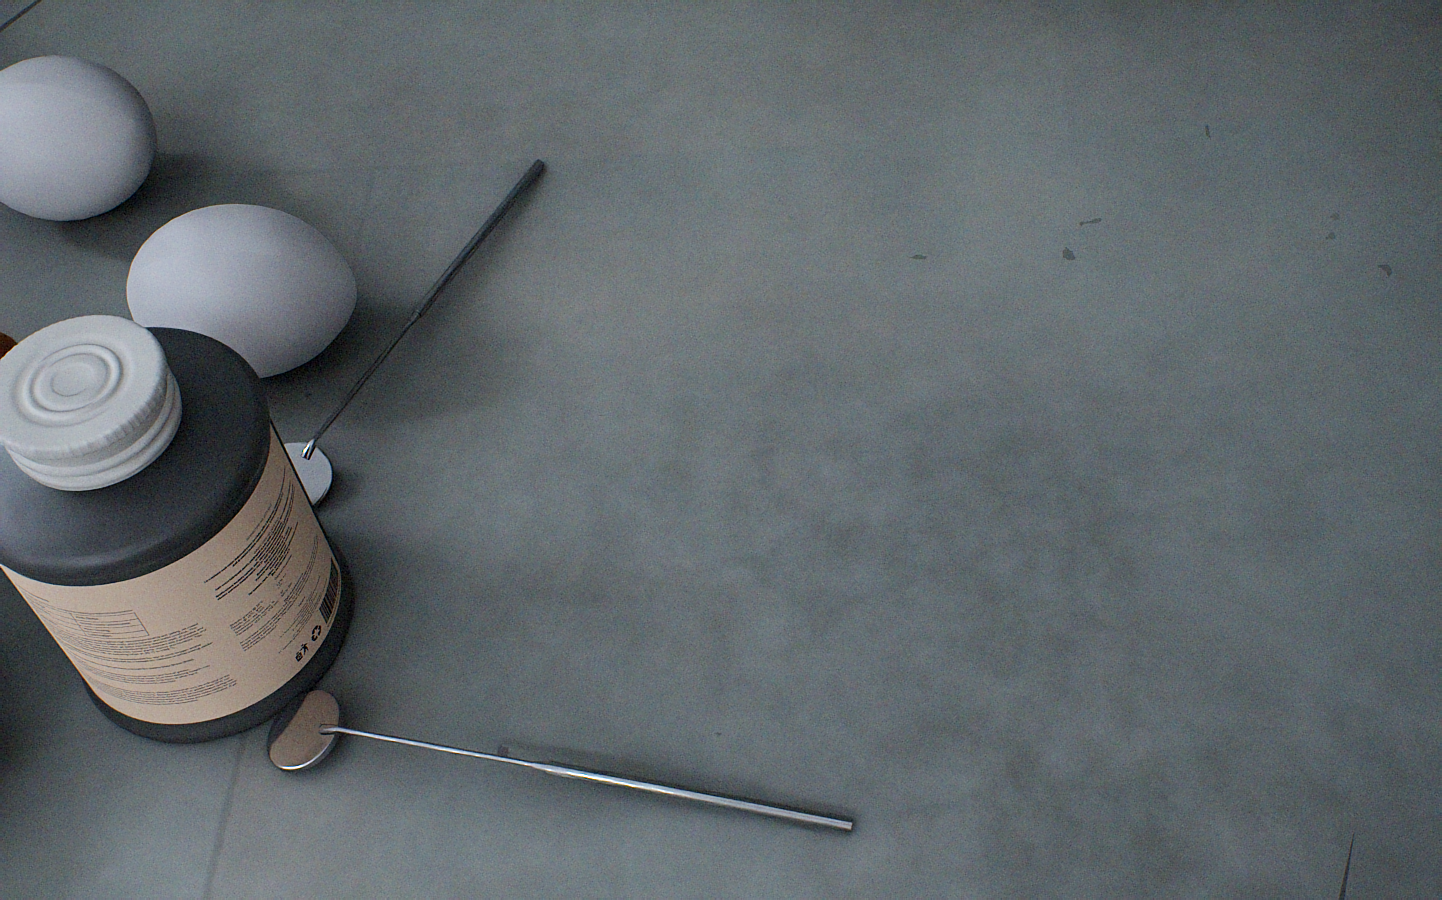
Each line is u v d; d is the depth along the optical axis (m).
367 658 0.575
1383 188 0.655
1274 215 0.653
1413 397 0.595
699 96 0.730
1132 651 0.546
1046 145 0.689
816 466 0.604
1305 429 0.591
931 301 0.645
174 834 0.543
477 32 0.772
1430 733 0.520
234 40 0.787
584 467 0.615
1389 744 0.519
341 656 0.577
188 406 0.511
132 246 0.710
